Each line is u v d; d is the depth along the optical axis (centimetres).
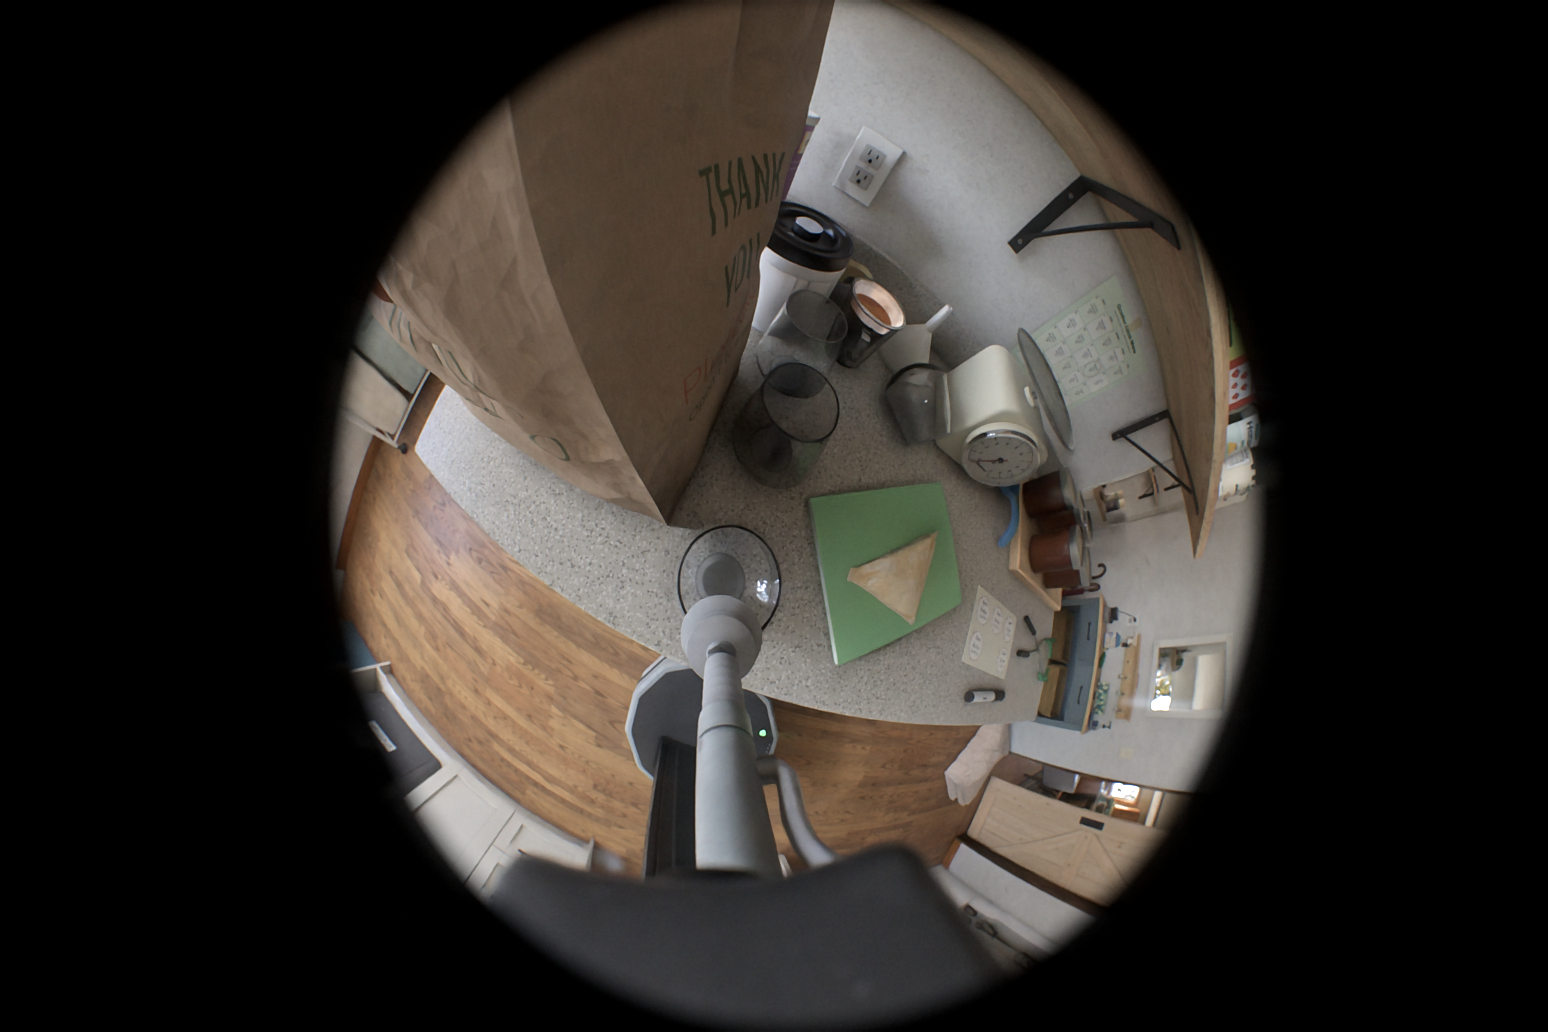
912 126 15.8
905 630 31.3
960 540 39.3
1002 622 40.7
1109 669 93.2
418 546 47.7
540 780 56.9
